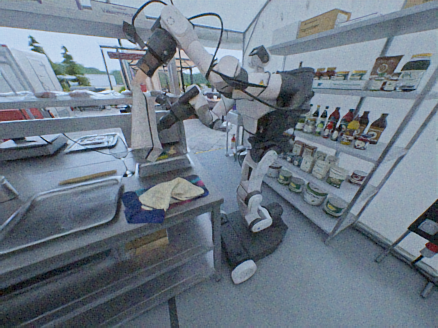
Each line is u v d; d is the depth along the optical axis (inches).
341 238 55.85
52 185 28.78
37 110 124.73
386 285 42.94
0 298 22.99
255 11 80.91
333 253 50.92
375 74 41.41
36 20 22.51
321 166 52.15
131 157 39.76
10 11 19.65
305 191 65.21
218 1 71.09
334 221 55.52
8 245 18.20
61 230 20.07
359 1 46.47
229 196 76.06
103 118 32.75
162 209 22.36
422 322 36.33
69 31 27.38
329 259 49.18
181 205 24.31
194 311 37.84
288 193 69.41
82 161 37.49
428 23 31.08
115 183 29.40
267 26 79.61
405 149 41.67
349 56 51.64
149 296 34.62
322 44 48.58
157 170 33.81
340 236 56.58
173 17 18.23
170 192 24.47
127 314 31.92
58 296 25.12
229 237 48.09
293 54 66.04
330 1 52.97
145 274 28.06
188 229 36.68
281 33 57.04
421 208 44.57
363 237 56.27
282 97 20.77
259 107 25.26
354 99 52.92
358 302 39.57
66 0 23.60
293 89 19.87
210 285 42.70
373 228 56.36
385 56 39.72
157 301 33.84
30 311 23.46
